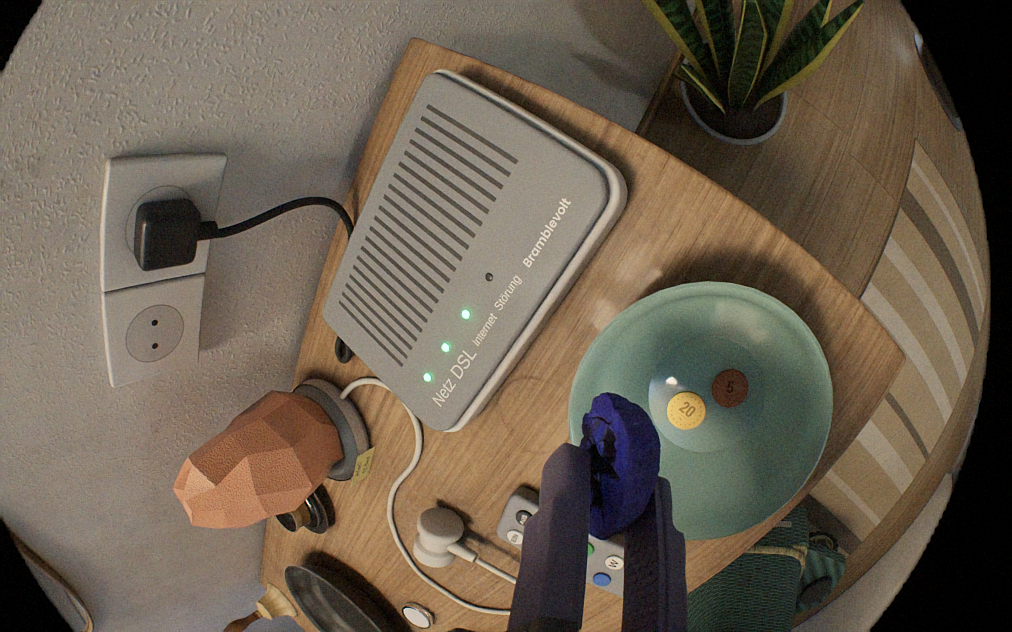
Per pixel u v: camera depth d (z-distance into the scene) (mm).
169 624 465
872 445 675
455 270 244
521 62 417
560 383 263
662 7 358
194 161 209
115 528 283
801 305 181
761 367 192
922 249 546
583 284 245
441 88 227
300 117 263
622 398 148
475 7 316
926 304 552
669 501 144
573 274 222
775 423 182
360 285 283
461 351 252
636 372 222
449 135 230
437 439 323
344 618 489
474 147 224
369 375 349
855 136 628
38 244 139
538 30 401
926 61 288
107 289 196
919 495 505
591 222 201
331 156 308
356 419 355
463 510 324
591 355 201
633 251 227
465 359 251
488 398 273
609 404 146
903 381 613
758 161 790
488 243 230
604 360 211
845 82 602
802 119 704
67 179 143
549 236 213
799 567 572
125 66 140
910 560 295
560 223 208
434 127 234
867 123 594
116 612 302
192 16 155
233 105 216
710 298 181
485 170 223
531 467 284
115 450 259
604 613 271
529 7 365
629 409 143
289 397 340
